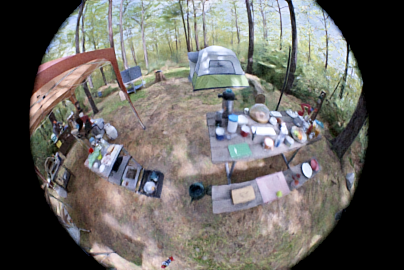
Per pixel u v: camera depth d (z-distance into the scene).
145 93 4.693
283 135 0.649
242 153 0.735
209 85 4.076
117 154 0.820
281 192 0.562
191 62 4.863
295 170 0.727
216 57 3.776
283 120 1.027
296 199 0.663
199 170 1.399
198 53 4.637
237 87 4.237
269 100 3.131
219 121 0.983
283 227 0.425
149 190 1.098
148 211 0.868
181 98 3.516
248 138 0.867
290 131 0.856
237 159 0.711
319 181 0.615
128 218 0.702
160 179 1.191
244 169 1.321
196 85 3.990
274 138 0.819
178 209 0.938
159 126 2.309
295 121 0.934
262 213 0.732
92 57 0.578
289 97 3.499
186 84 5.002
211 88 4.110
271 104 2.874
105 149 0.867
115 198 0.900
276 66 5.201
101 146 0.827
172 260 0.294
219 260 0.306
